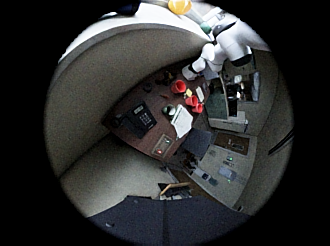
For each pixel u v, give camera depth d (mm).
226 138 2406
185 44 200
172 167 1425
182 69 519
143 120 377
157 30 62
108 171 275
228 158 1742
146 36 70
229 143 2148
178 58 399
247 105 1082
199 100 736
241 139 1772
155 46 131
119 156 527
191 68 437
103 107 209
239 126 1353
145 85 368
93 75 64
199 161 2468
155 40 100
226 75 955
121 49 67
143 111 356
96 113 179
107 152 420
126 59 111
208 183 1661
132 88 359
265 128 683
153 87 415
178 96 547
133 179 395
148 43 100
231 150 1896
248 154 1205
